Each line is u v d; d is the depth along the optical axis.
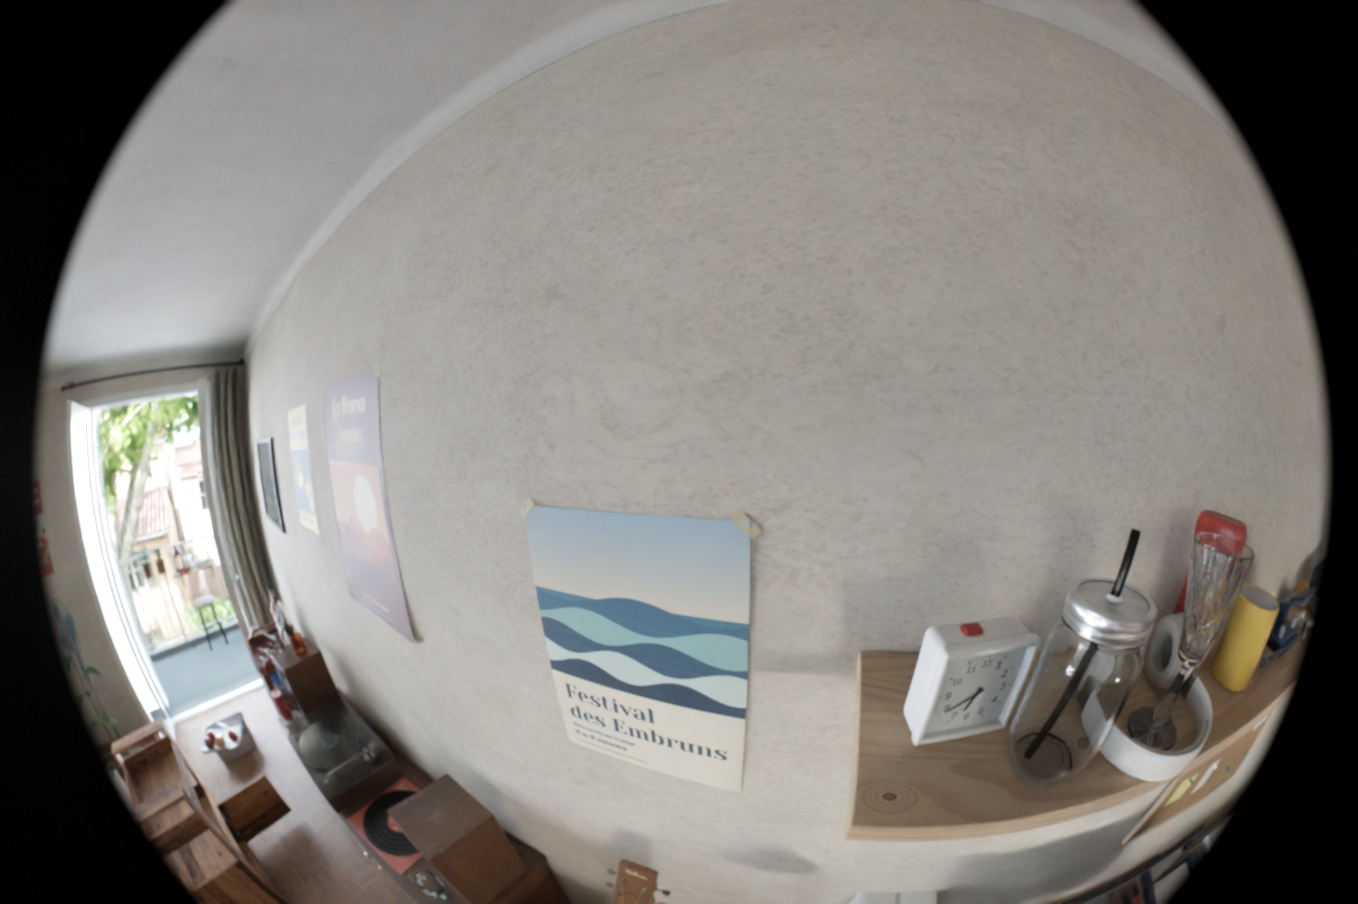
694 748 0.465
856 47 0.253
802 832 0.425
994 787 0.155
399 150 0.549
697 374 0.392
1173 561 0.196
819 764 0.400
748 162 0.335
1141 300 0.190
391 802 0.772
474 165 0.475
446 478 0.571
